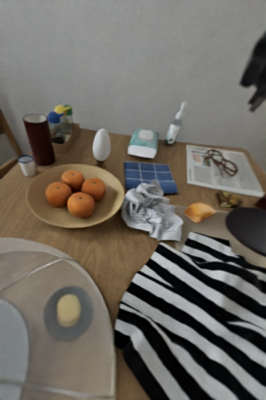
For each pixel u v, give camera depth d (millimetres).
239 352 241
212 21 644
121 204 383
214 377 219
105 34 704
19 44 781
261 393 218
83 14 683
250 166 592
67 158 566
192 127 870
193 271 288
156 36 684
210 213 388
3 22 749
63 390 137
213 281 274
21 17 726
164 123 878
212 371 224
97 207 417
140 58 730
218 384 214
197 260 333
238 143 891
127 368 227
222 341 248
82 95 859
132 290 289
